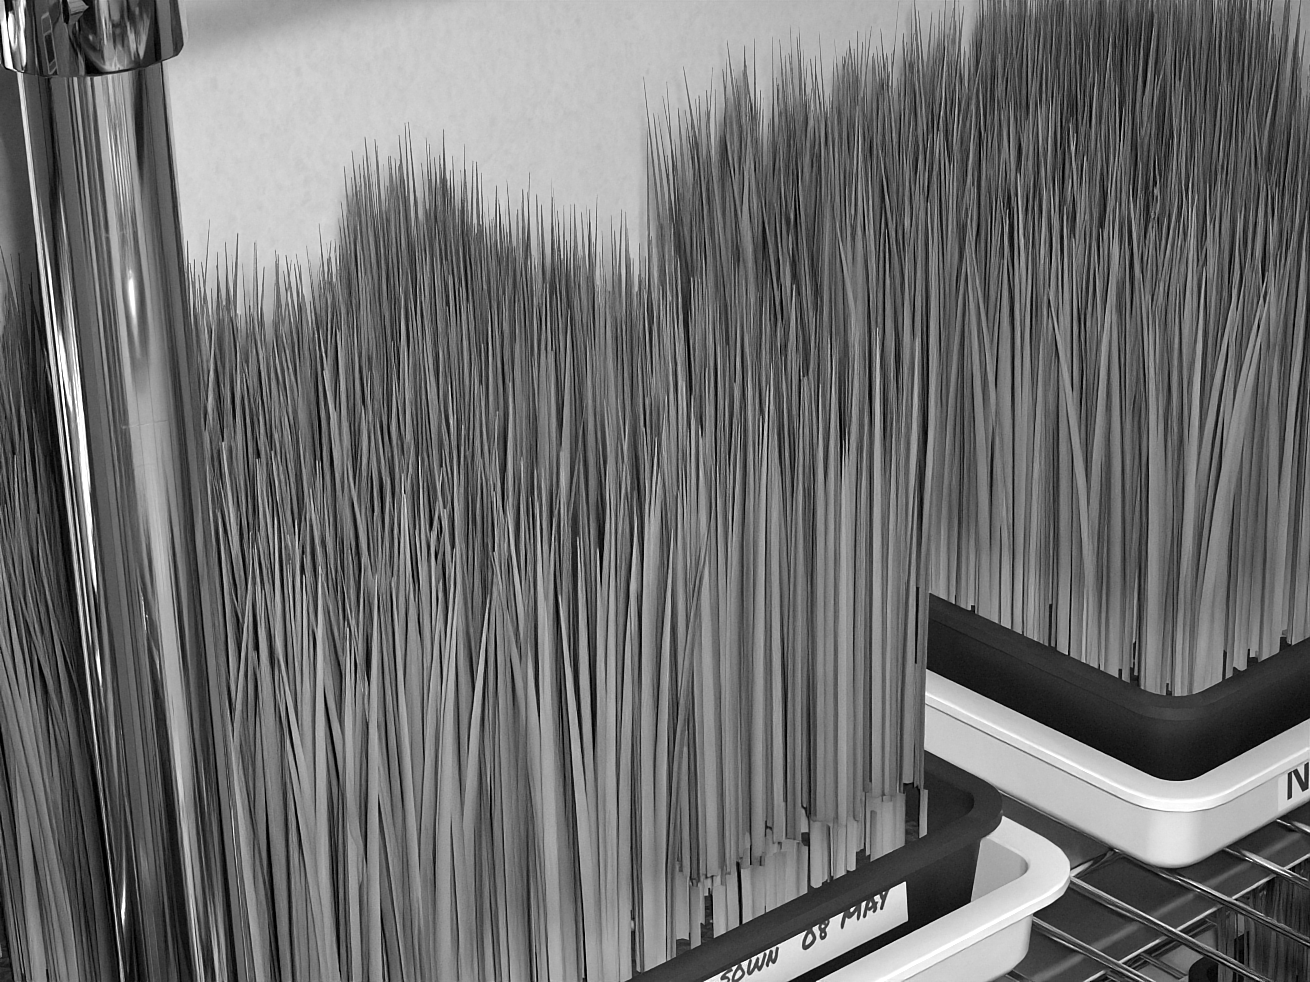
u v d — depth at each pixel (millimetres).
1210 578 958
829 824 891
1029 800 1002
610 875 823
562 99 1213
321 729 747
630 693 808
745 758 873
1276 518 980
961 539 1026
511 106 1198
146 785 583
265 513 869
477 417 854
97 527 563
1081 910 1015
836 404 870
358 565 857
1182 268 977
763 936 847
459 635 775
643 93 1240
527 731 802
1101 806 975
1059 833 1572
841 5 1297
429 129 1175
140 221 540
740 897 873
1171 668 992
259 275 1143
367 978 794
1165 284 917
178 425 559
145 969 601
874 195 1039
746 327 912
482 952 818
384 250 1008
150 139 537
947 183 1024
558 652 816
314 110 1137
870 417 1072
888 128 1076
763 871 866
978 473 1000
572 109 1218
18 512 787
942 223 1030
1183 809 944
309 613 763
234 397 937
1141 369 978
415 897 789
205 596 575
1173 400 949
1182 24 1170
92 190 535
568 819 831
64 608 762
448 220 987
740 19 1262
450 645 763
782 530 860
